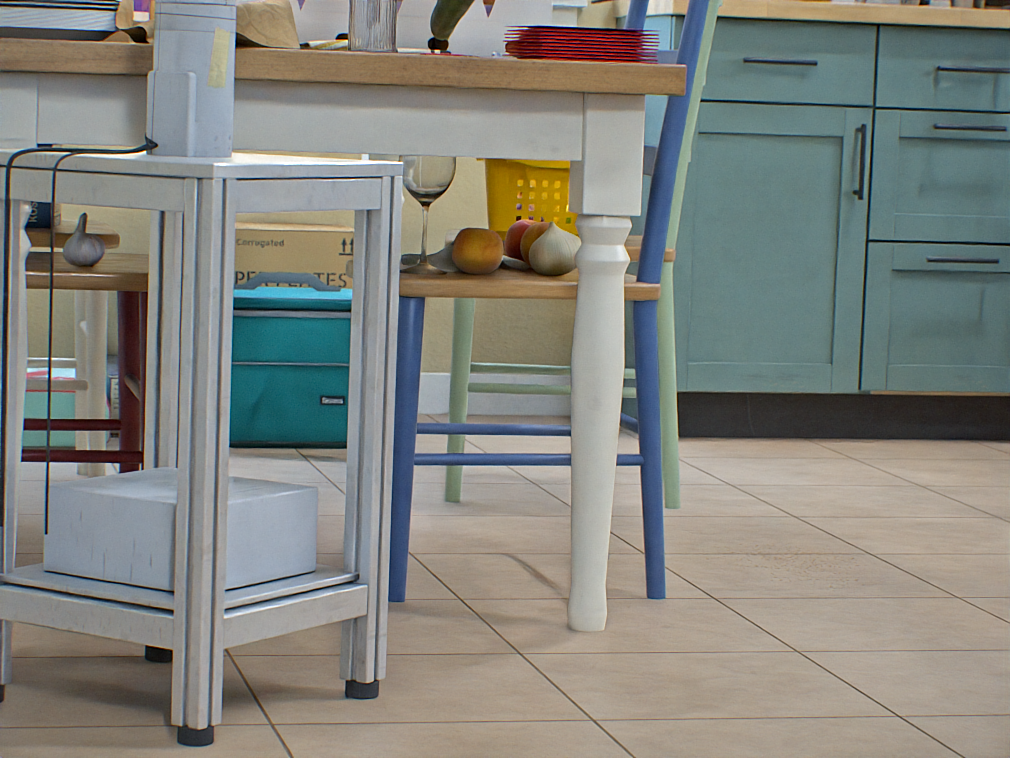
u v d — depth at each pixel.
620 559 4.378
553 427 4.329
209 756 3.024
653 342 4.003
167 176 3.060
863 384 5.908
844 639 3.805
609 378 3.747
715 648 3.711
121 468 4.203
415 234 6.127
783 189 5.830
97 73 3.503
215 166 2.990
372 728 3.182
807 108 5.814
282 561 3.254
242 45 3.565
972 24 5.842
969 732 3.276
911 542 4.653
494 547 4.445
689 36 3.967
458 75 3.600
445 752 3.082
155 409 3.464
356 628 3.329
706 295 5.820
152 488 3.242
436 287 3.900
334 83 3.633
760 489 5.203
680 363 5.816
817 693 3.457
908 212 5.895
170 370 3.445
